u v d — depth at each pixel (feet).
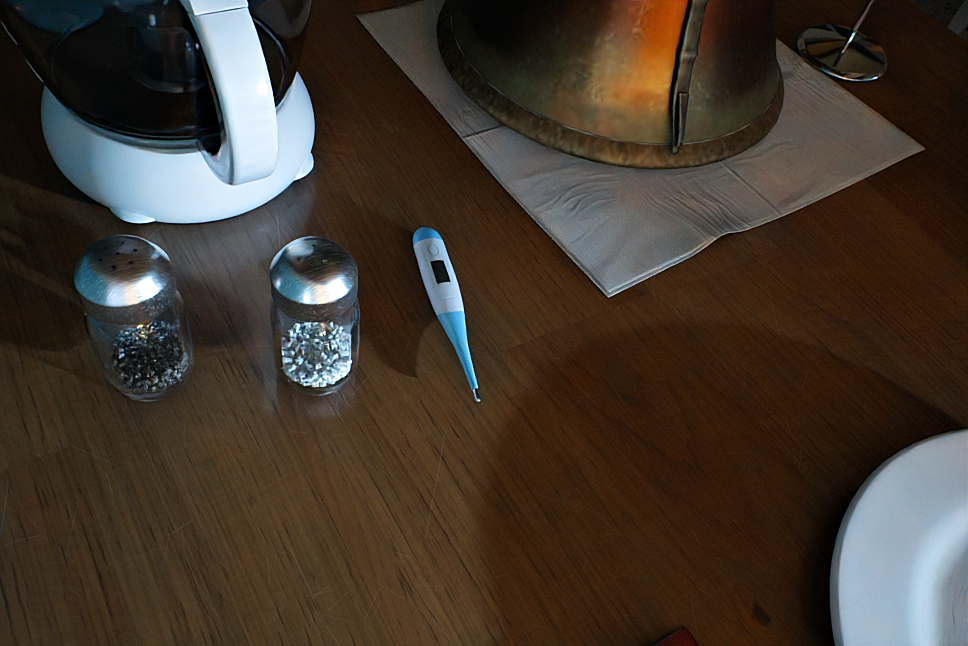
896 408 1.510
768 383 1.504
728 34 1.701
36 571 1.134
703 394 1.469
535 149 1.802
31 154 1.587
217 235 1.532
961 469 1.374
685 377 1.486
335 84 1.841
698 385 1.479
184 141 1.398
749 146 1.861
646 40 1.661
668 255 1.661
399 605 1.171
